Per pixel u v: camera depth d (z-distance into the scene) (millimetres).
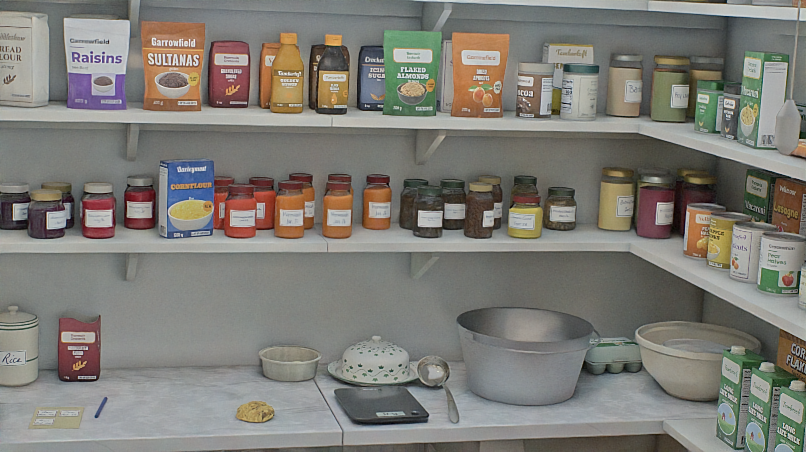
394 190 3225
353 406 2877
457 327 3327
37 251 2809
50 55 2984
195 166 2917
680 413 2989
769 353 3140
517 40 3228
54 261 3068
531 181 3207
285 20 3090
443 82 3112
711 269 2847
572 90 3058
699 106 2903
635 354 3278
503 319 3230
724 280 2740
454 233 3132
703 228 2932
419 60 2980
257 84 3102
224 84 2978
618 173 3226
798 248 2600
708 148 2728
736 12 2613
